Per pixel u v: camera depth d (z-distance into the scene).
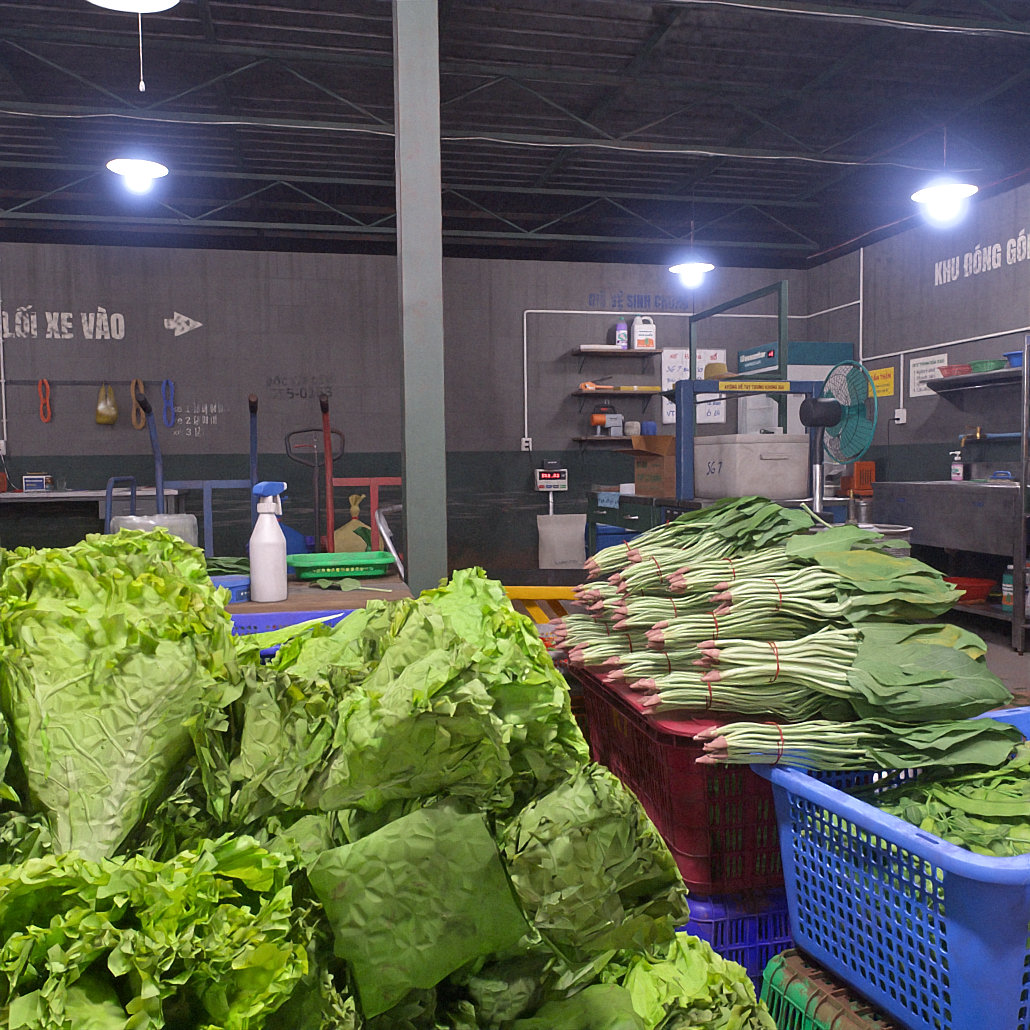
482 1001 0.847
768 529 1.524
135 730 0.633
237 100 5.503
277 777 0.630
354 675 0.820
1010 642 4.948
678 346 7.521
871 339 6.873
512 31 4.669
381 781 0.631
